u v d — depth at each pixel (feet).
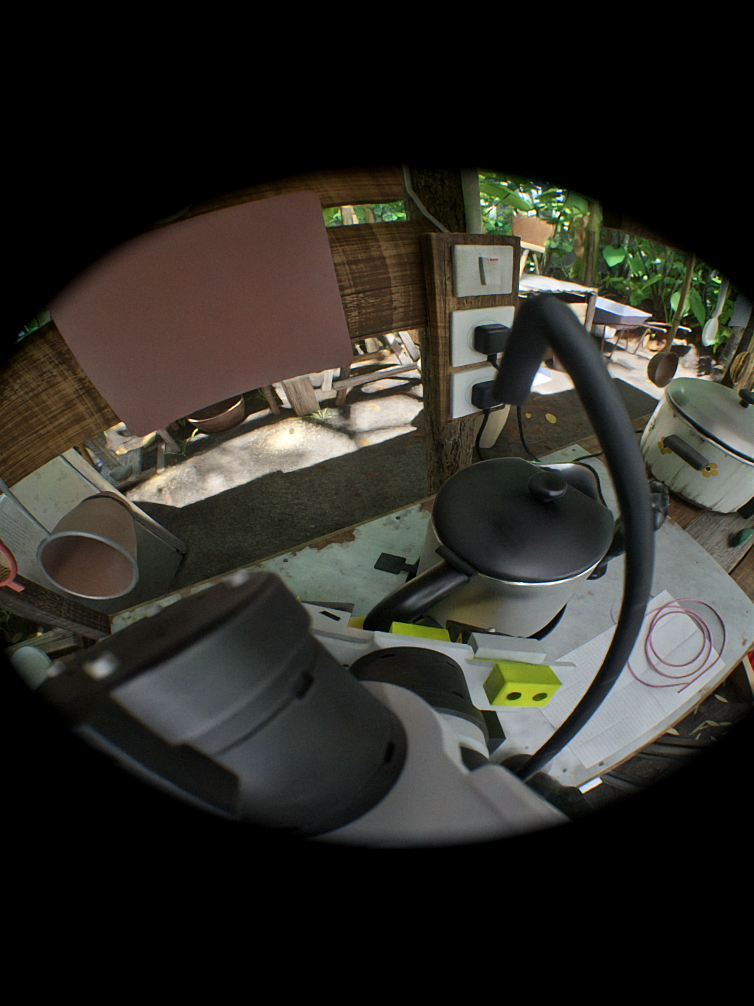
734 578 1.157
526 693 0.437
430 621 1.034
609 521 0.663
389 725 0.178
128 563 0.715
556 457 1.759
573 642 1.112
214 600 0.172
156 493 5.484
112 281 0.296
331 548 1.487
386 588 1.341
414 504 1.622
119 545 0.584
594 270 9.141
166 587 4.000
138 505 5.325
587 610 1.191
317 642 0.194
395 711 0.219
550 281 6.314
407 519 1.562
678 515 1.439
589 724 0.873
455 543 0.663
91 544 0.719
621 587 1.234
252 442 6.153
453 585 0.661
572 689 0.984
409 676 0.404
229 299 0.436
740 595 1.088
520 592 0.649
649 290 8.185
